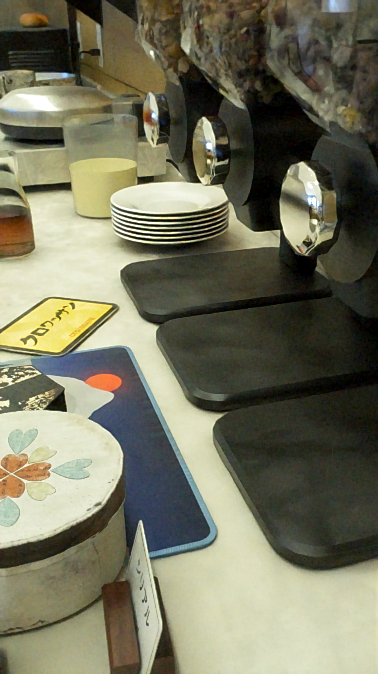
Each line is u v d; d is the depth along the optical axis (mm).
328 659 335
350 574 384
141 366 609
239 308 702
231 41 446
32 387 499
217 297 710
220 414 535
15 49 2093
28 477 365
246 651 340
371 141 338
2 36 2069
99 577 364
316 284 739
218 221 904
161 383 581
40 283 796
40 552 327
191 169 681
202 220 860
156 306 691
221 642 345
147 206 927
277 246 907
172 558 397
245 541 409
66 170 1180
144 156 1210
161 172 1231
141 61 1637
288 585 377
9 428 408
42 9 2450
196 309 689
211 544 407
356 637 346
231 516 429
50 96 1171
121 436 504
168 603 367
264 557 397
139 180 1263
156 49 667
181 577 384
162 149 1214
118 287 782
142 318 703
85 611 363
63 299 749
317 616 358
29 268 843
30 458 380
